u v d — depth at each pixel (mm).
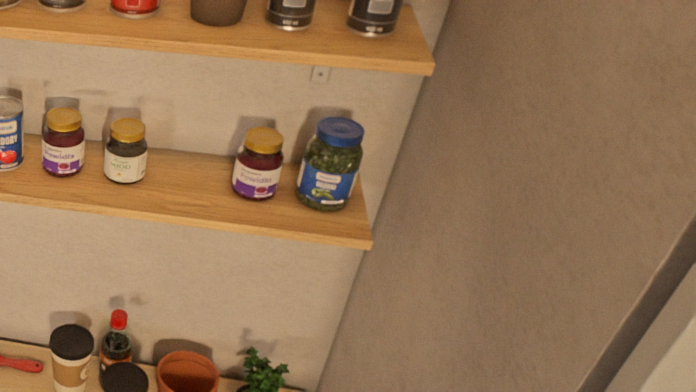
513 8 898
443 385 953
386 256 1275
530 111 817
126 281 1612
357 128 1182
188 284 1576
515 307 789
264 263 1498
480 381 848
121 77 1331
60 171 1315
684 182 554
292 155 1343
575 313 674
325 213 1234
